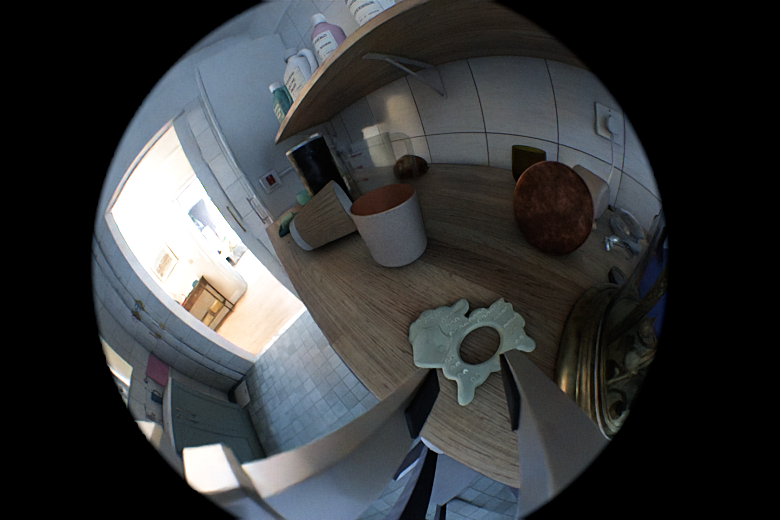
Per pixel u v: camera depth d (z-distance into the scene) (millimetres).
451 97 258
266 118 439
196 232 1455
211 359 816
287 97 323
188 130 288
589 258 95
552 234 118
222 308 1840
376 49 108
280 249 395
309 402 851
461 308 134
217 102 215
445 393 98
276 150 557
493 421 66
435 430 79
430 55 138
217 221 4046
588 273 88
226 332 1714
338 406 801
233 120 334
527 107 146
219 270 1846
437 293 163
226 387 964
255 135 451
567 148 135
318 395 881
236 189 749
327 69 139
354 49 97
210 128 403
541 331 93
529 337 91
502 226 190
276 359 1179
